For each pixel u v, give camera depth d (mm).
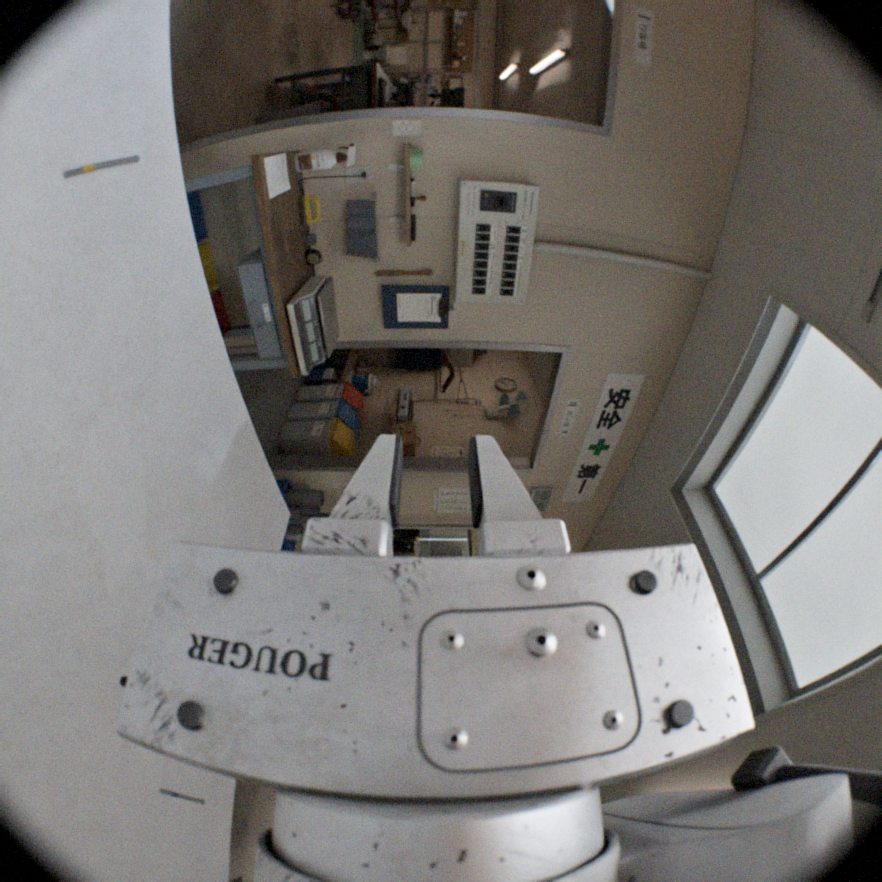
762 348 1343
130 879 166
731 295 1414
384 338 1885
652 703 57
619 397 2144
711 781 1122
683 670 61
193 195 1201
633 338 1864
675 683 59
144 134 329
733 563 1659
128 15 162
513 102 4205
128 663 373
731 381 1481
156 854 246
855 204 591
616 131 1140
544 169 1296
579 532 3181
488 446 129
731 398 1555
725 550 1725
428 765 51
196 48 997
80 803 180
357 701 59
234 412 769
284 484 2584
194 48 983
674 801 59
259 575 77
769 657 1240
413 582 78
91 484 357
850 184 576
